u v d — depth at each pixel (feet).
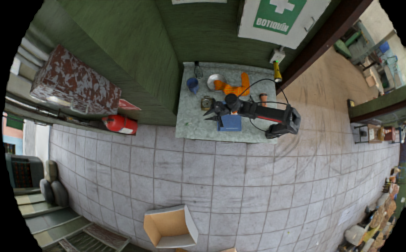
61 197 4.150
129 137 5.646
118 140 5.631
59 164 5.397
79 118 4.922
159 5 1.405
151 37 1.585
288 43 1.562
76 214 4.659
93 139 5.654
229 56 2.839
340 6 0.615
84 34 0.511
